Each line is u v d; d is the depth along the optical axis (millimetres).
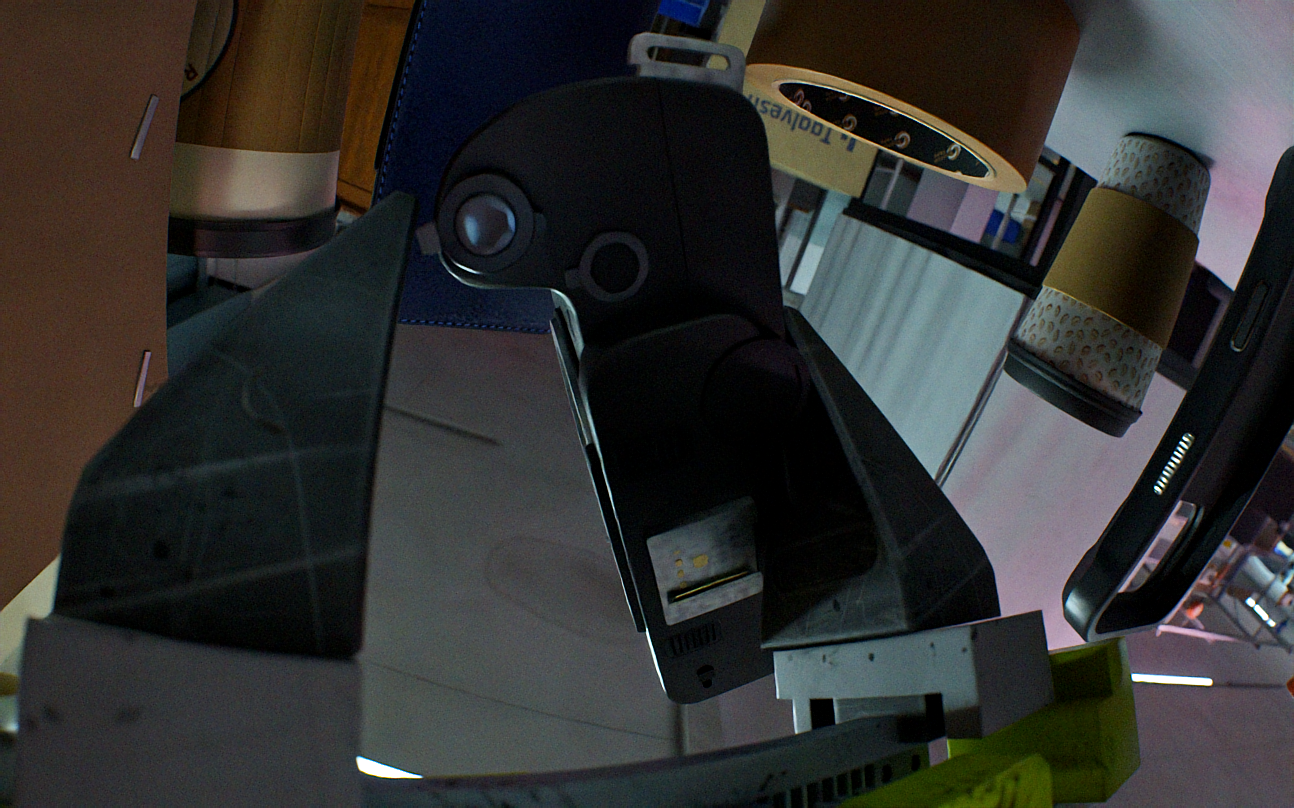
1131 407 178
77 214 82
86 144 78
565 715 1561
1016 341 210
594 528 2413
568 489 2598
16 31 51
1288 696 2804
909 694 69
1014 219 5719
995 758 51
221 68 124
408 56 151
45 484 87
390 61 1610
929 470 1332
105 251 94
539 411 3146
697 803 52
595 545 2316
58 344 86
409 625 1637
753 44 156
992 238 6380
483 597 1859
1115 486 1344
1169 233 157
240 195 145
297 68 141
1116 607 158
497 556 2059
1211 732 2232
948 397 1339
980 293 1287
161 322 121
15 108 57
